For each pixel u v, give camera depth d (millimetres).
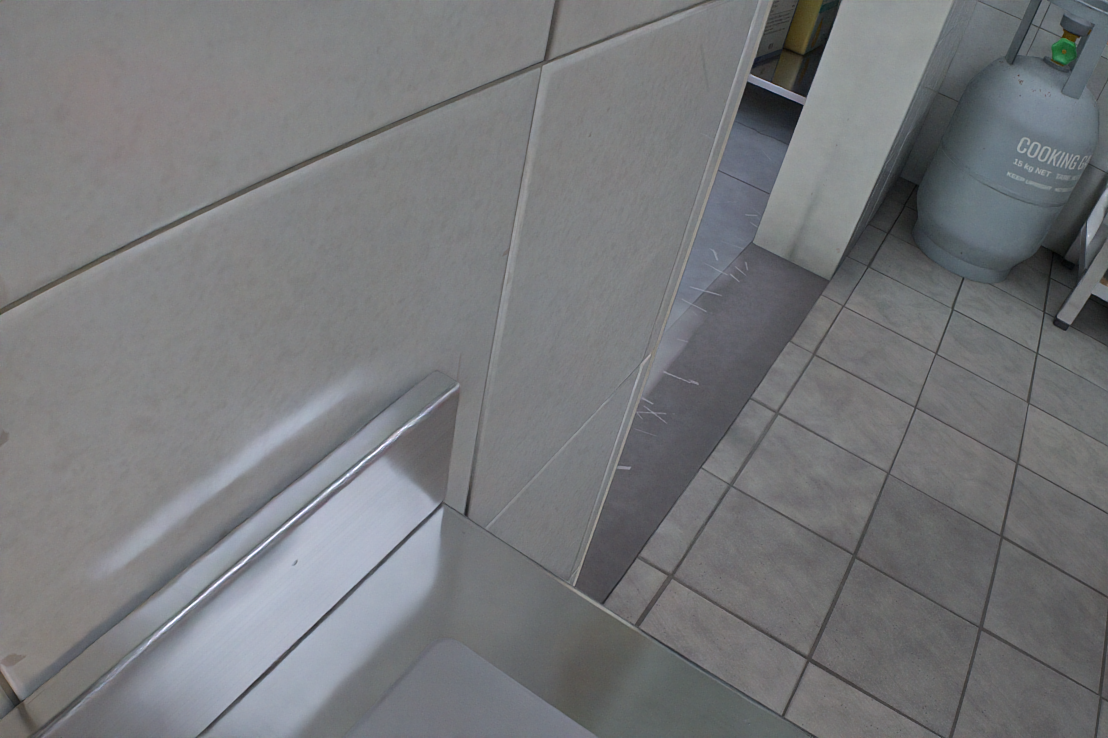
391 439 245
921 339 1559
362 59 174
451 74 206
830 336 1507
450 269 258
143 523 186
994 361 1556
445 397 263
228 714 232
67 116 120
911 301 1659
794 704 932
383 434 245
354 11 164
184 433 184
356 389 244
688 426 1254
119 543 181
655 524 1100
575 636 274
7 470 142
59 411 148
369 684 248
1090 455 1390
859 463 1263
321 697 242
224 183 158
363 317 228
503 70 226
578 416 473
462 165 233
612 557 1047
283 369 207
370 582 275
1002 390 1486
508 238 283
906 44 1342
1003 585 1125
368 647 257
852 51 1400
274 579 220
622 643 275
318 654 252
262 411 207
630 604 1001
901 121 1416
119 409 162
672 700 262
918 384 1447
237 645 219
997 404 1449
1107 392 1557
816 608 1042
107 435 163
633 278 433
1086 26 1465
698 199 468
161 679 192
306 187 181
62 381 145
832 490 1209
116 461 168
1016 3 1760
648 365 566
